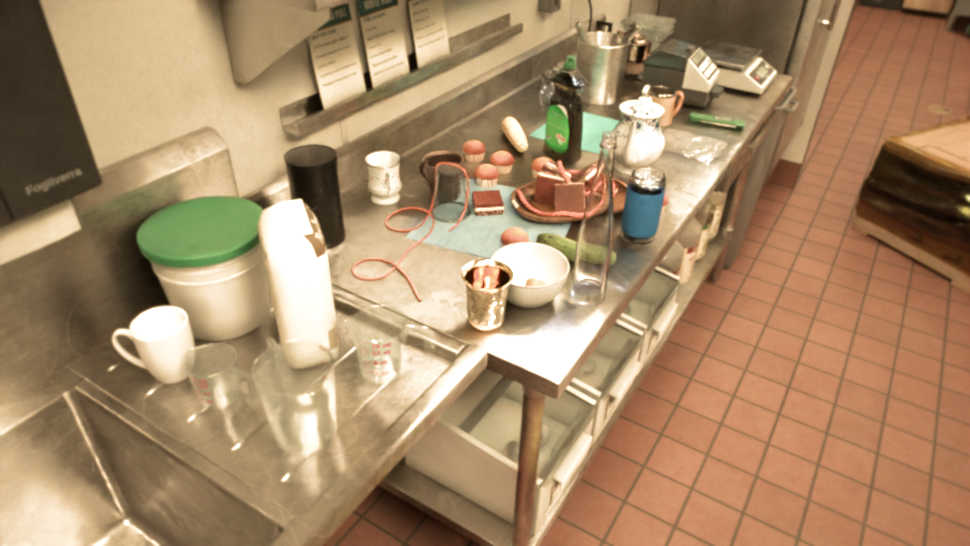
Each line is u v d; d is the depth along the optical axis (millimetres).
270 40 1177
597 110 2083
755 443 2163
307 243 995
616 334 1931
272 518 894
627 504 1964
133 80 1117
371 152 1666
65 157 948
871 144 4097
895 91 4871
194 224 1134
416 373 1123
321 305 1058
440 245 1438
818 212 3398
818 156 3939
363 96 1542
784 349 2539
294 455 979
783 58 2662
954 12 6126
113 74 1085
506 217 1540
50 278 1047
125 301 1176
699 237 2349
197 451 981
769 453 2131
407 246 1433
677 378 2397
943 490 2031
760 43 2680
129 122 1135
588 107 2102
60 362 1108
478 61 2008
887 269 2994
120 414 1035
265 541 934
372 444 974
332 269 1358
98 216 1082
